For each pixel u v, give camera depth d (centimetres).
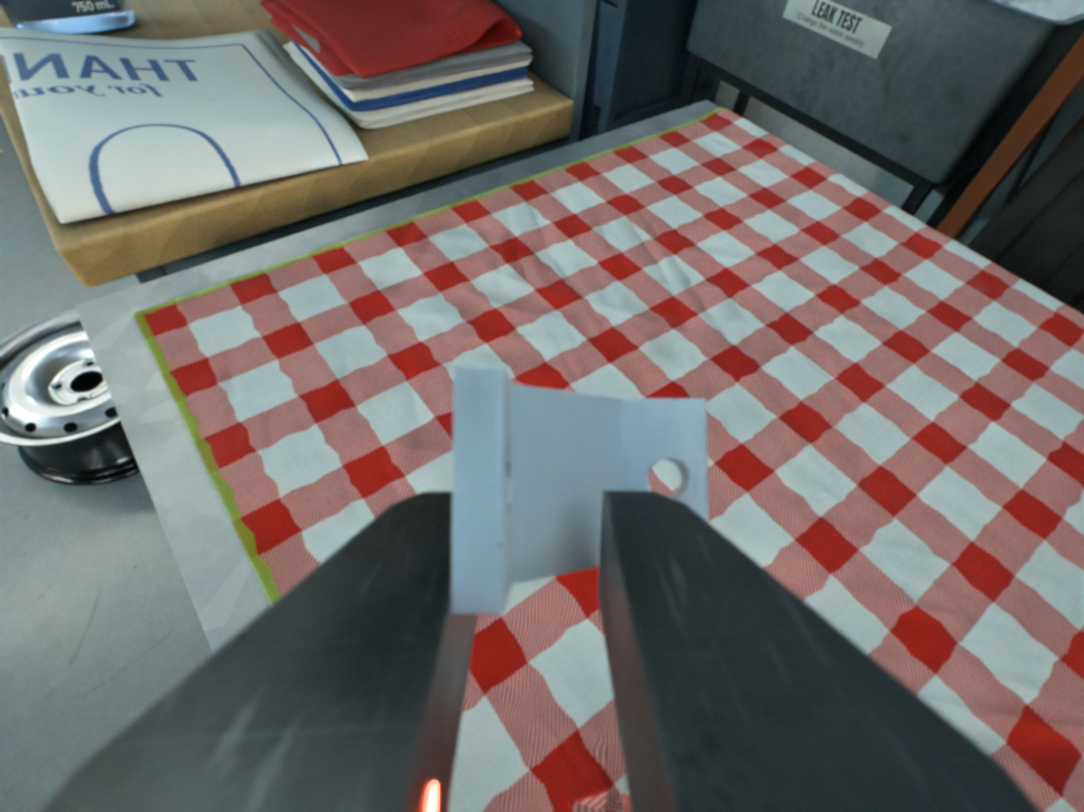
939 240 38.5
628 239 36.6
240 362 28.2
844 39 143.6
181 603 107.3
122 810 5.1
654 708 6.1
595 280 34.0
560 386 28.8
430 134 42.7
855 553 24.5
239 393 27.1
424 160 42.9
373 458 25.5
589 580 22.9
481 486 8.1
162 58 44.9
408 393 27.8
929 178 142.5
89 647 101.6
